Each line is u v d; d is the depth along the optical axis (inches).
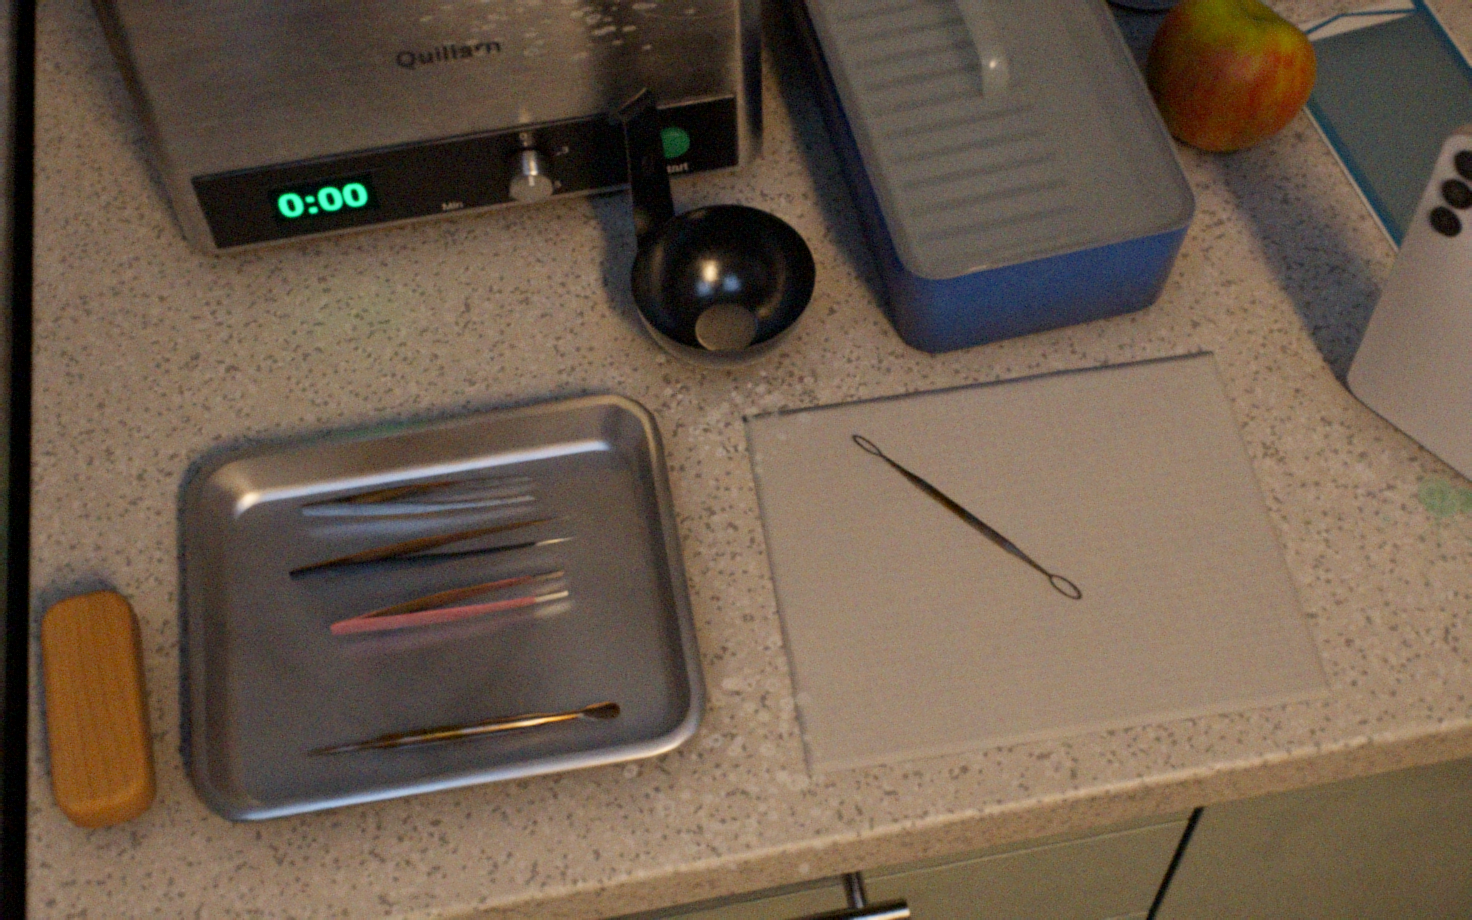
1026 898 37.92
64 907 29.20
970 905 37.67
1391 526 31.98
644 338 34.53
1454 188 28.55
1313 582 31.47
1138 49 37.89
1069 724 30.26
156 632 31.66
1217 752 29.94
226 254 35.86
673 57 33.14
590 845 29.46
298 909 29.06
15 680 31.92
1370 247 35.10
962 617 31.31
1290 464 32.69
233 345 34.74
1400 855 39.92
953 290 32.30
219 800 29.11
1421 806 37.64
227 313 35.13
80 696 29.59
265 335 34.83
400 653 31.25
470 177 34.58
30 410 35.55
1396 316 31.25
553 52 32.54
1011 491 32.56
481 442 32.92
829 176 36.40
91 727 29.30
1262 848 38.00
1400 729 30.06
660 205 33.62
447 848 29.50
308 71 31.91
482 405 33.86
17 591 32.86
